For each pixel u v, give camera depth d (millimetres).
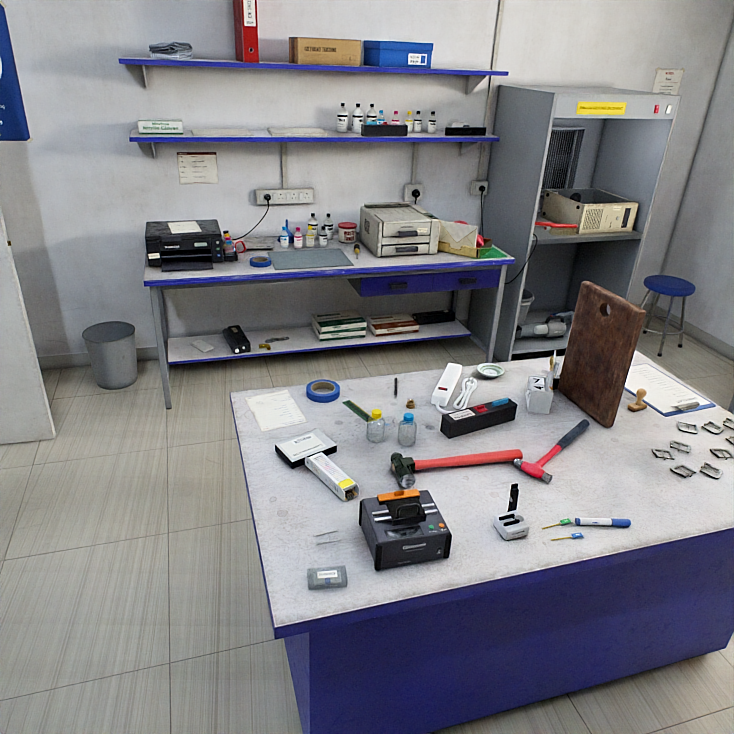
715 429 1901
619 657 1826
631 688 1925
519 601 1544
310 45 2971
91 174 3170
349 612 1238
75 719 1769
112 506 2573
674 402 2031
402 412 1918
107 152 3144
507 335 3757
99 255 3370
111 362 3319
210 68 3099
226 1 2983
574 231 3528
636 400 1985
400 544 1312
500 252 3470
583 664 1784
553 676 1767
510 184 3547
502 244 3705
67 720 1766
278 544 1394
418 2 3232
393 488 1587
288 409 1906
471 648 1581
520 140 3399
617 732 1799
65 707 1800
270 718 1794
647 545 1437
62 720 1765
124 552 2347
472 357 3951
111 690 1852
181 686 1872
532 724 1809
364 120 3438
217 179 3360
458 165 3724
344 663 1457
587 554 1404
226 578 2254
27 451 2887
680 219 4359
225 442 3013
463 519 1492
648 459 1745
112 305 3520
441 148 3643
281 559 1354
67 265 3347
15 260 3259
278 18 3081
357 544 1404
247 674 1916
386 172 3616
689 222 4285
